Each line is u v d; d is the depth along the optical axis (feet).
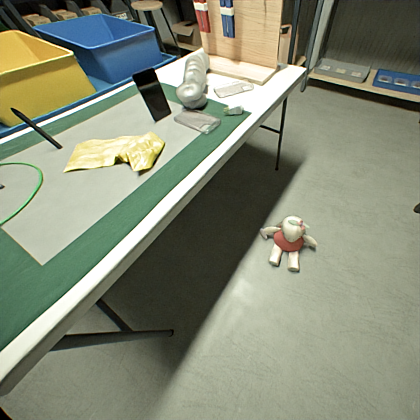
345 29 6.869
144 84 1.733
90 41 3.344
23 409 2.465
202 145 1.785
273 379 2.559
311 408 2.421
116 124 1.996
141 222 1.319
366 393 2.499
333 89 7.235
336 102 6.678
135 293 3.169
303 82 6.824
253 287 3.206
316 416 2.387
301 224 2.784
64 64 2.271
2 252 1.208
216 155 1.711
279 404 2.438
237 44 2.678
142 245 1.294
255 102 2.243
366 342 2.780
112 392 2.529
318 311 2.996
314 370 2.608
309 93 7.067
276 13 2.205
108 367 2.662
